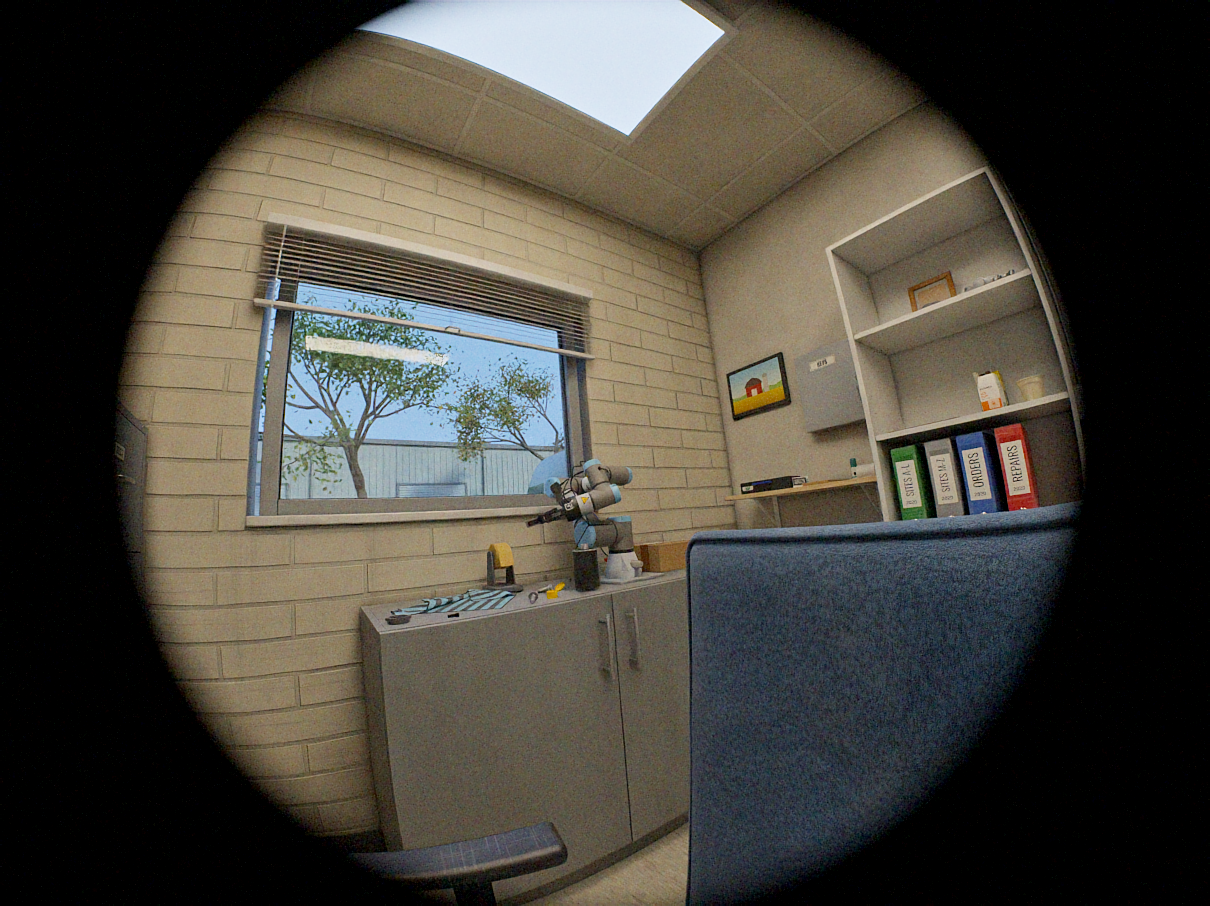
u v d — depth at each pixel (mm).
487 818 863
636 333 2100
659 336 2197
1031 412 1086
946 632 194
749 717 319
